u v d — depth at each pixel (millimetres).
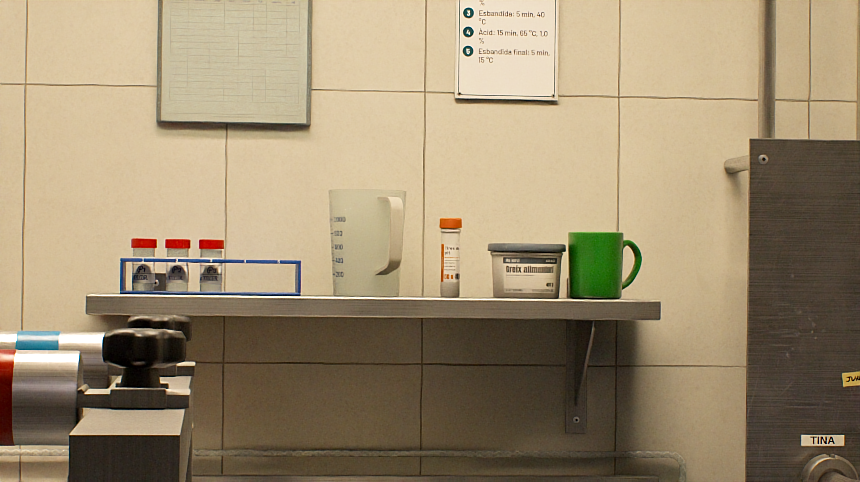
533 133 3075
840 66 3125
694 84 3101
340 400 3041
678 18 3100
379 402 3047
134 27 3016
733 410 3101
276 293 2891
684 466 3093
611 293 2947
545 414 3072
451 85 3063
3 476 2989
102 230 3008
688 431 3094
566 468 3074
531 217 3073
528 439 3069
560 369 3075
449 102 3063
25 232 2997
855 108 3127
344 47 3048
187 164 3022
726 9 3108
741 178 3107
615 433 3082
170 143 3020
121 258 2869
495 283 2963
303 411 3035
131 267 3012
